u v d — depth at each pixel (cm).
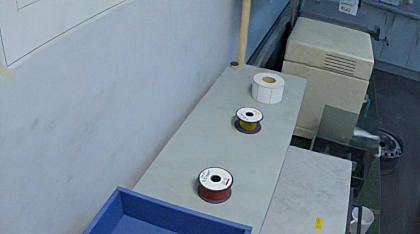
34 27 39.7
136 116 74.5
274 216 99.2
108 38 56.9
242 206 69.3
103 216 56.2
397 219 229.6
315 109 163.3
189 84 100.9
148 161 86.6
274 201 104.0
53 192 52.1
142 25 66.5
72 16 46.2
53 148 50.0
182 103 99.4
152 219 62.1
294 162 119.2
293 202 103.9
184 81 96.5
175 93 92.5
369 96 217.3
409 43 402.3
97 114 59.8
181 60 90.5
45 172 49.2
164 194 70.7
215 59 118.7
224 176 70.9
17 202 43.9
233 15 125.9
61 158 52.5
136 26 64.5
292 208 101.9
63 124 51.2
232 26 128.4
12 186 42.4
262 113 97.2
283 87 101.1
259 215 67.5
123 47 62.3
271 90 98.6
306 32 160.2
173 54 84.6
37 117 45.0
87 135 58.4
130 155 76.3
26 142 43.8
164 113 88.8
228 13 119.3
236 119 94.0
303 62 153.4
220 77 112.6
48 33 42.6
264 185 74.5
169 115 92.4
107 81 60.3
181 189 72.2
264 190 73.2
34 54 41.2
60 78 47.8
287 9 271.8
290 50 152.7
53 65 45.6
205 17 98.8
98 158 63.6
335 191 108.2
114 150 68.8
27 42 39.3
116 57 61.0
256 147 84.9
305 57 151.8
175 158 80.0
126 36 62.2
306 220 98.1
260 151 83.8
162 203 59.0
